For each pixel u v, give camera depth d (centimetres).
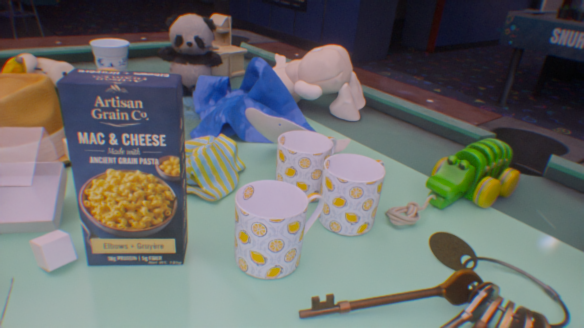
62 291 42.8
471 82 456.7
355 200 52.5
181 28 94.1
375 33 496.1
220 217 56.8
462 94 409.9
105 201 42.6
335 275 48.4
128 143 40.0
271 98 87.9
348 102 92.5
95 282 44.3
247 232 44.3
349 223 54.2
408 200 65.2
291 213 50.5
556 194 71.9
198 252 50.0
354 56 488.6
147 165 41.3
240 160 67.6
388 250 53.5
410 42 615.6
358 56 493.1
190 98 99.5
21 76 72.4
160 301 42.7
